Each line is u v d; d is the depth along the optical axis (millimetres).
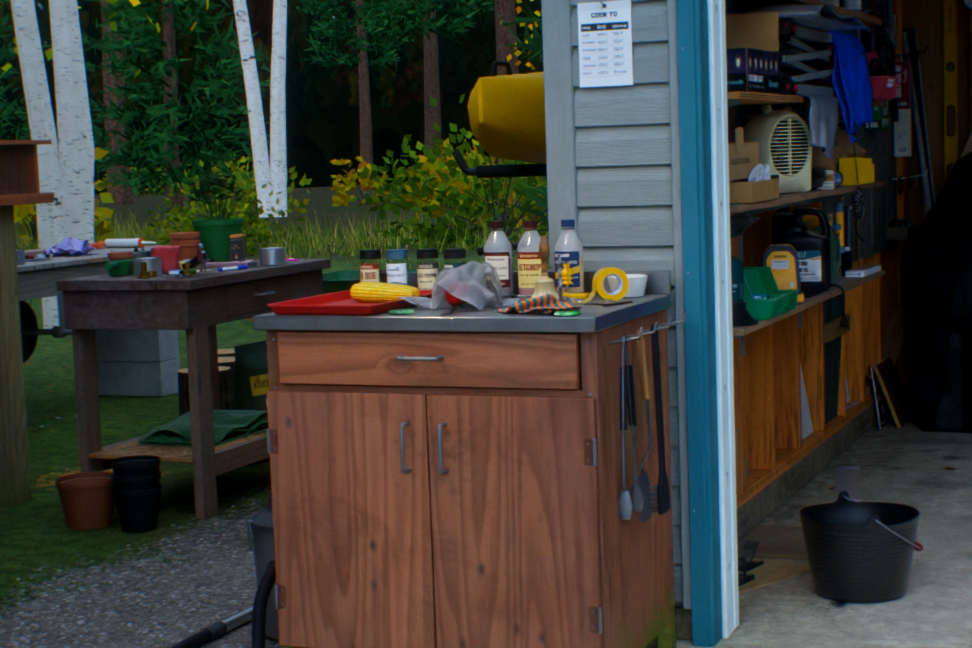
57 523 6249
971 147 7972
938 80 8185
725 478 4476
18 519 6332
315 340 4106
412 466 4046
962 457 6901
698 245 4331
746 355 5995
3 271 6530
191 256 6902
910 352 7572
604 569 3923
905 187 8210
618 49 4381
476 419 3972
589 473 3882
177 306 6138
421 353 4006
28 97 12675
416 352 4010
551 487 3920
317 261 6938
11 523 6283
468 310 4086
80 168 12839
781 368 6369
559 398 3890
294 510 4177
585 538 3902
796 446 6380
